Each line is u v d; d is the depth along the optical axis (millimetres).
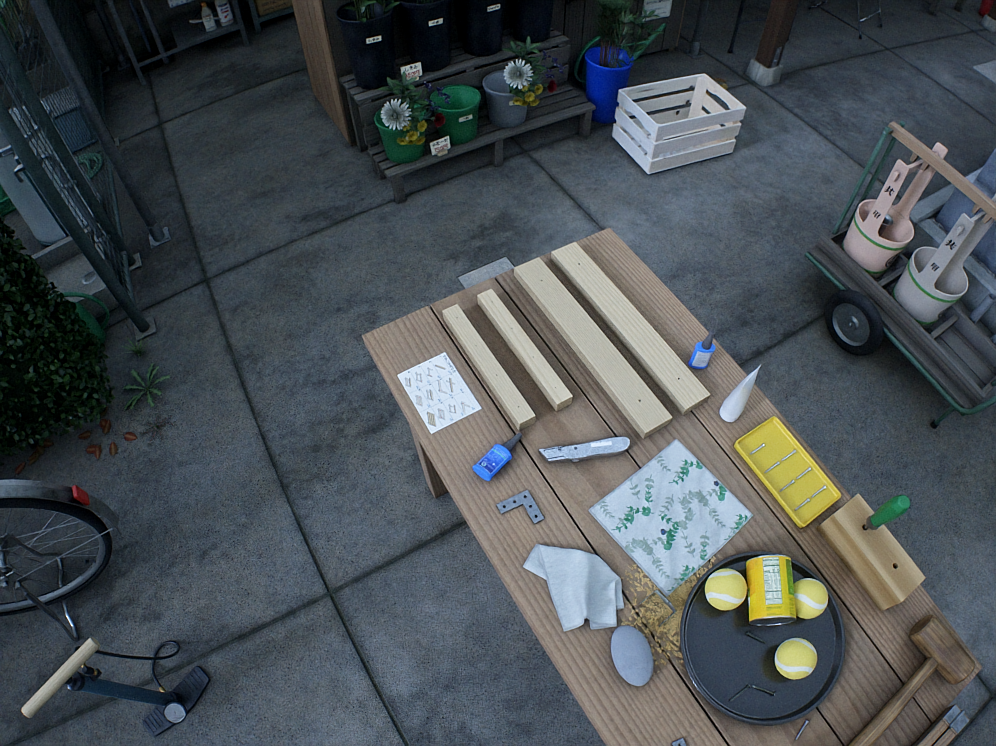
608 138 2814
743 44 3439
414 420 1125
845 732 819
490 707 1515
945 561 1705
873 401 2035
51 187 1548
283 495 1835
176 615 1614
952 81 3430
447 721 1493
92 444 1911
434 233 2447
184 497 1820
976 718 1427
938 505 1812
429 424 1120
